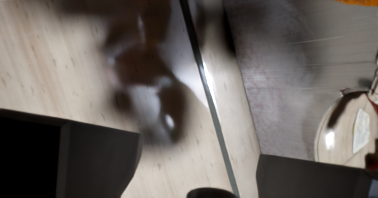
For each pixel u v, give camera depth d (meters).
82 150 0.093
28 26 0.279
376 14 0.238
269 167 0.138
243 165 0.392
